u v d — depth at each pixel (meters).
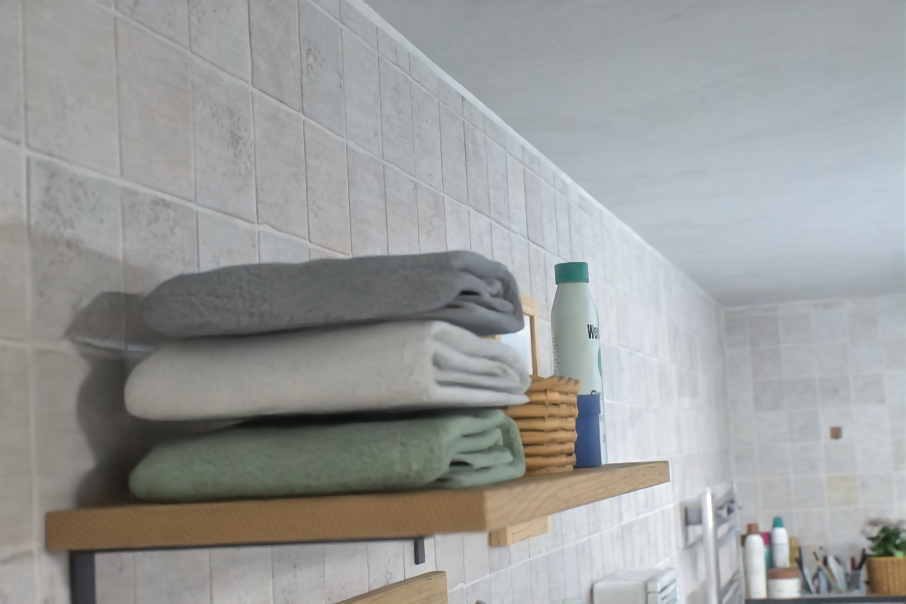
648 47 1.577
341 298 0.775
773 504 4.749
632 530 2.680
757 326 4.807
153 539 0.761
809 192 2.596
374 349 0.767
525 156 2.038
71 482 0.810
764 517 4.753
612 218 2.739
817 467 4.721
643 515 2.832
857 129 2.072
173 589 0.916
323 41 1.267
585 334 1.329
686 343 3.767
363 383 0.762
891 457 4.664
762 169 2.344
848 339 4.727
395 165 1.446
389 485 0.764
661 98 1.816
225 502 0.770
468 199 1.710
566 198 2.316
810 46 1.610
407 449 0.764
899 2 1.462
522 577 1.821
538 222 2.086
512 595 1.766
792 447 4.747
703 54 1.619
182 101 0.985
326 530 0.737
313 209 1.210
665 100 1.828
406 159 1.480
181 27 0.993
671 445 3.312
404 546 1.373
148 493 0.792
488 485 0.819
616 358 2.663
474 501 0.718
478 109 1.793
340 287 0.778
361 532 0.732
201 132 1.011
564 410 1.066
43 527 0.779
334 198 1.262
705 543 3.357
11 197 0.774
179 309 0.792
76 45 0.853
